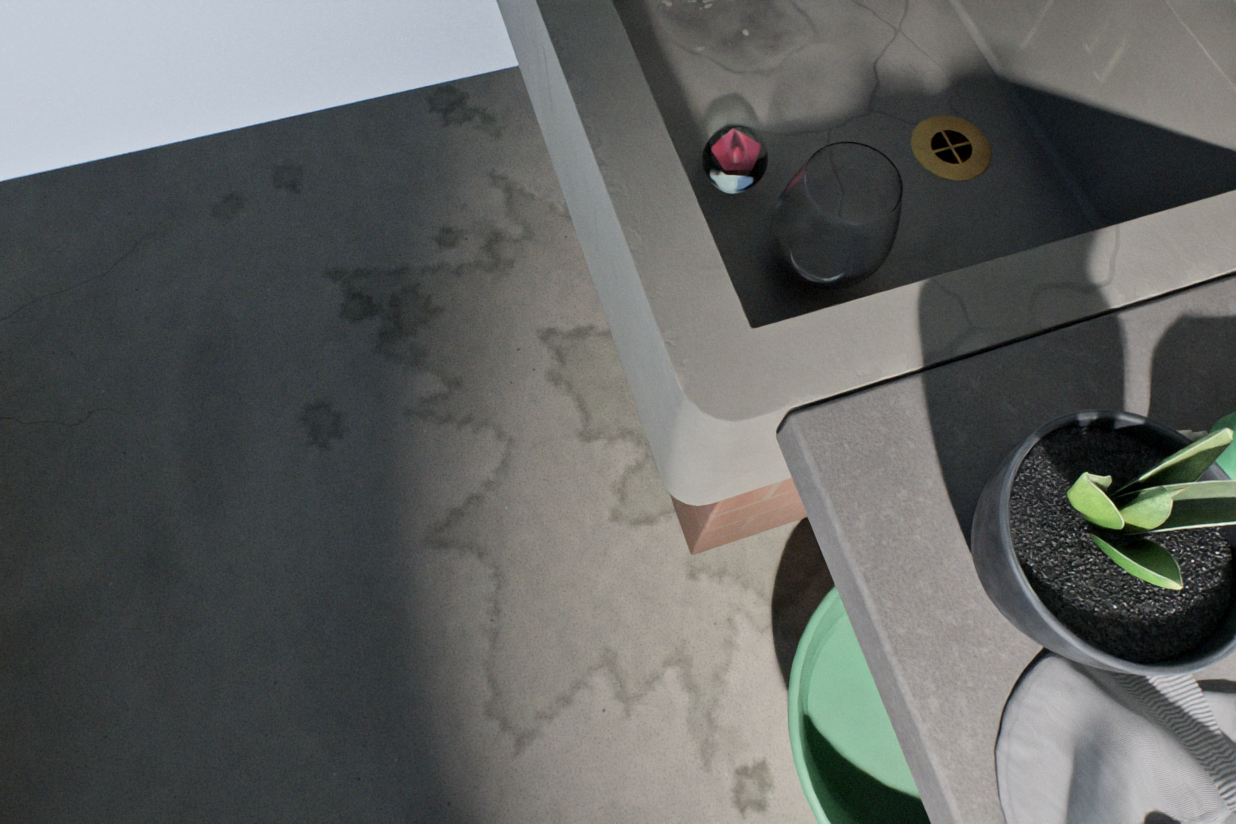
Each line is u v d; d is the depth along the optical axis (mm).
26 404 1018
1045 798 316
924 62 673
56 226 1123
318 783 858
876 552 356
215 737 873
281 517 971
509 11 655
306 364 1052
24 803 842
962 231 606
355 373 1049
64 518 962
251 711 884
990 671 337
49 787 848
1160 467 286
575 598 945
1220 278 431
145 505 971
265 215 1142
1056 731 325
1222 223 434
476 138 1208
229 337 1064
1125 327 406
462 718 889
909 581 351
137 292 1086
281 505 977
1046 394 390
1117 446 310
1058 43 600
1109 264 421
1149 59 526
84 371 1038
